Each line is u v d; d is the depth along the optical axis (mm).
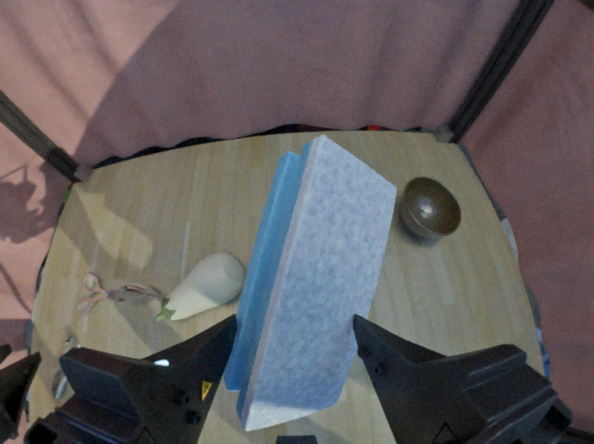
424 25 265
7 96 179
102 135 384
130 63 264
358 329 104
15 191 251
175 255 349
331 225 100
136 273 330
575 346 187
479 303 312
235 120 435
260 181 422
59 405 191
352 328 115
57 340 250
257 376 82
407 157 465
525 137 296
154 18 216
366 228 114
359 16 255
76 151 391
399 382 63
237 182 421
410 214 309
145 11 200
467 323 297
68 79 233
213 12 226
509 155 348
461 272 340
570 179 223
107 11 170
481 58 300
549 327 255
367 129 823
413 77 369
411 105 436
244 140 478
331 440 223
